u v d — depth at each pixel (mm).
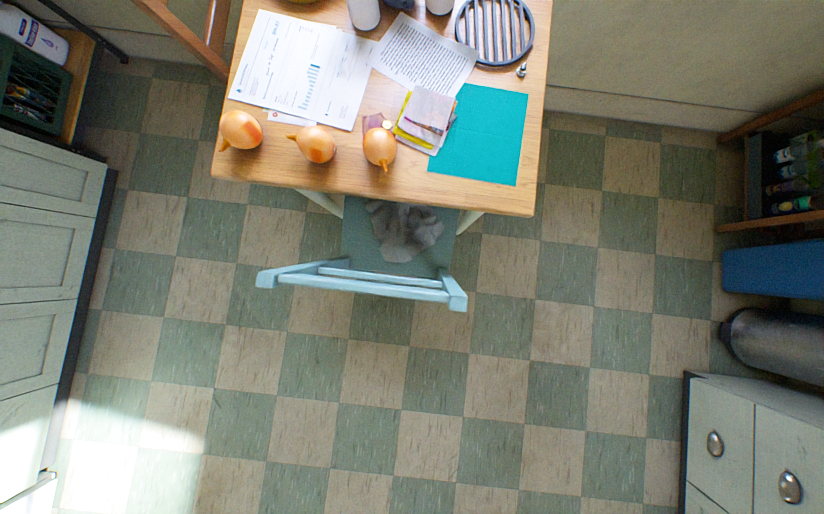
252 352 1222
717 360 1263
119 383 1199
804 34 854
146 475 1171
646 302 1278
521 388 1234
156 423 1189
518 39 563
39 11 1131
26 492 1040
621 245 1298
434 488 1192
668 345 1264
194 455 1182
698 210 1320
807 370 1005
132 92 1308
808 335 1005
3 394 950
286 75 541
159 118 1300
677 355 1261
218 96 1315
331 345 1232
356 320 1243
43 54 1103
